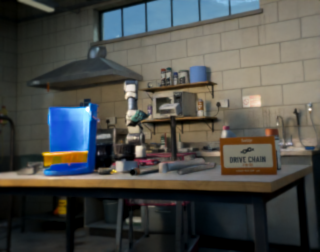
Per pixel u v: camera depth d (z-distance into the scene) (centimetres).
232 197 138.0
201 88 428.3
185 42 443.4
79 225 474.0
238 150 156.9
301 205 195.3
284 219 315.0
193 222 332.1
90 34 515.6
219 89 417.6
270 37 394.6
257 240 131.9
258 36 401.4
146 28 487.1
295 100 377.2
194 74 408.9
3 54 562.5
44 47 555.9
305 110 372.0
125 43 485.8
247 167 155.2
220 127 413.4
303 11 380.8
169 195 150.5
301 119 373.0
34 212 537.3
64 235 426.2
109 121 482.2
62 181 175.0
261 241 131.3
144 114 236.7
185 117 397.4
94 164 199.8
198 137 425.2
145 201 311.1
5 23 570.3
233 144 157.7
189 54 439.4
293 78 380.0
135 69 474.9
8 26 574.2
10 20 572.3
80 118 215.4
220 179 141.1
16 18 587.6
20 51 579.5
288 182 151.2
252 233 326.8
